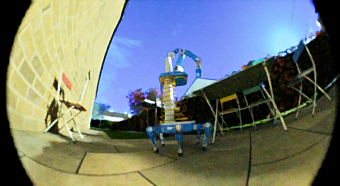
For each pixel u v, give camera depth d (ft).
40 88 1.045
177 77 3.642
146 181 0.844
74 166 0.631
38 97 0.952
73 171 0.505
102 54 12.133
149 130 2.440
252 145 1.526
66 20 1.310
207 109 10.283
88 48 5.170
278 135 1.265
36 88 0.819
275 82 5.085
